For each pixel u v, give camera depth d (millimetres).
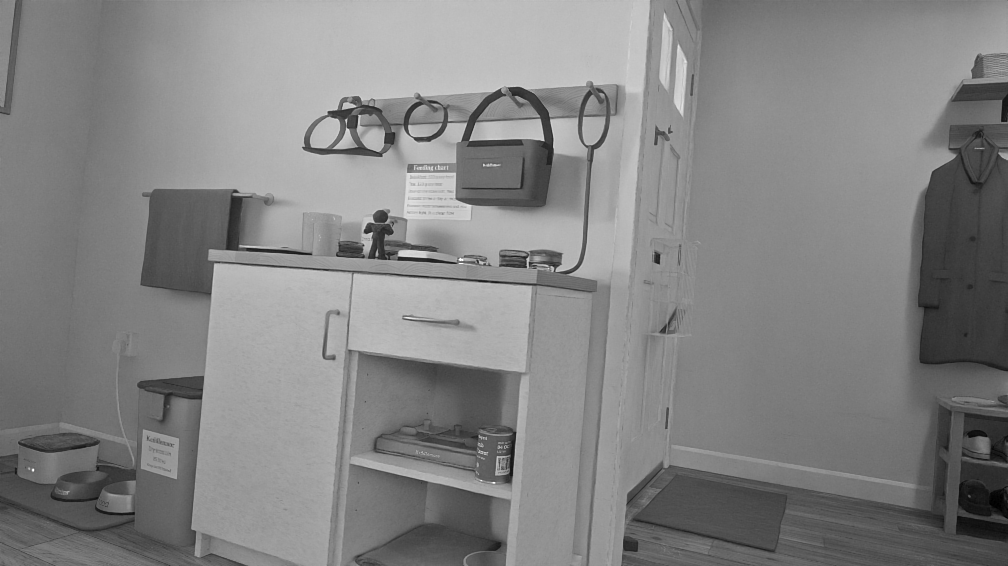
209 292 2143
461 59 1898
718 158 3126
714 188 3127
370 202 2007
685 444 3120
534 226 1773
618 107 1691
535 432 1373
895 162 2812
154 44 2474
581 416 1654
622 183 1660
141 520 1806
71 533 1764
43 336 2510
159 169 2423
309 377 1538
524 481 1335
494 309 1344
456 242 1872
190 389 1782
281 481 1557
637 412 2525
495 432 1375
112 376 2474
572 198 1731
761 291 3014
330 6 2117
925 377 2724
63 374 2589
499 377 1753
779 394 2958
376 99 2000
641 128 1649
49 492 2049
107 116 2570
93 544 1707
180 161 2377
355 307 1493
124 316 2462
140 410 1816
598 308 1685
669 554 1980
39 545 1671
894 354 2776
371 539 1601
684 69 2950
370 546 1599
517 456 1327
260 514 1580
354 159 2042
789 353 2950
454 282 1387
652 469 2819
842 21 2928
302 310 1558
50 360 2540
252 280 1631
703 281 3126
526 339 1311
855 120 2886
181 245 2212
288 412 1560
